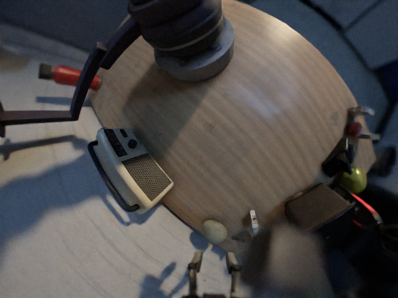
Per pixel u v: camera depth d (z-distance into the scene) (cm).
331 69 8.2
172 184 23.5
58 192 10.3
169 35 8.1
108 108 28.8
